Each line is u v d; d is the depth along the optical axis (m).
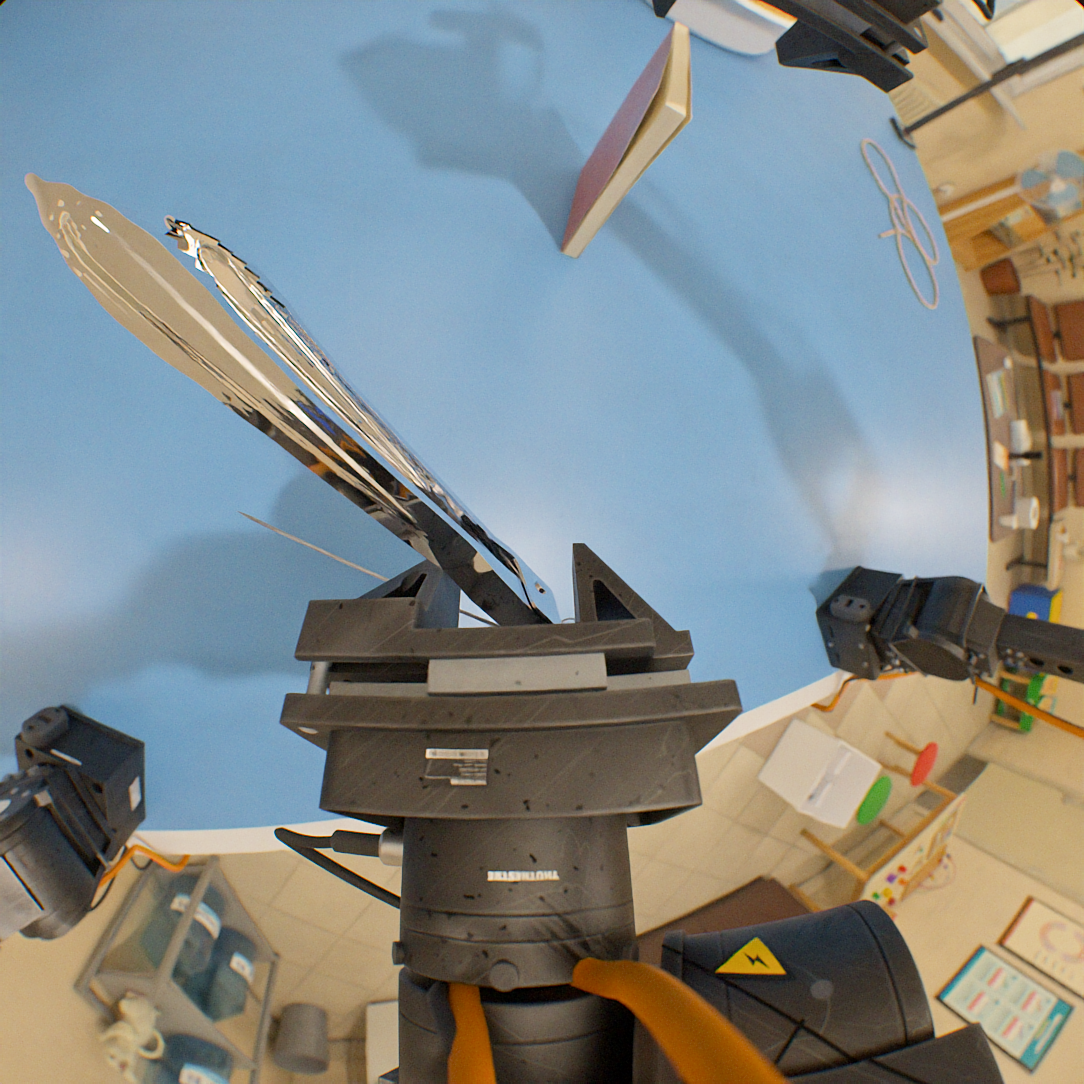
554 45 0.301
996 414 1.397
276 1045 0.936
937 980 0.992
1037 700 2.124
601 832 0.084
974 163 1.177
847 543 0.455
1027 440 1.427
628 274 0.349
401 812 0.078
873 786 1.535
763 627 0.425
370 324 0.297
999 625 0.256
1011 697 0.246
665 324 0.363
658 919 1.598
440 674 0.096
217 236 0.250
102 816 0.201
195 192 0.236
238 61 0.216
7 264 0.180
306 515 0.298
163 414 0.257
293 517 0.296
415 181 0.290
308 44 0.234
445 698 0.090
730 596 0.408
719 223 0.371
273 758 0.304
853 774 1.583
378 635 0.100
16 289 0.190
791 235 0.400
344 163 0.270
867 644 0.391
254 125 0.239
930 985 0.988
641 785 0.080
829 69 0.105
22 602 0.225
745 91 0.370
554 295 0.333
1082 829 1.215
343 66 0.250
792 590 0.433
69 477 0.235
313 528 0.301
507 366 0.329
